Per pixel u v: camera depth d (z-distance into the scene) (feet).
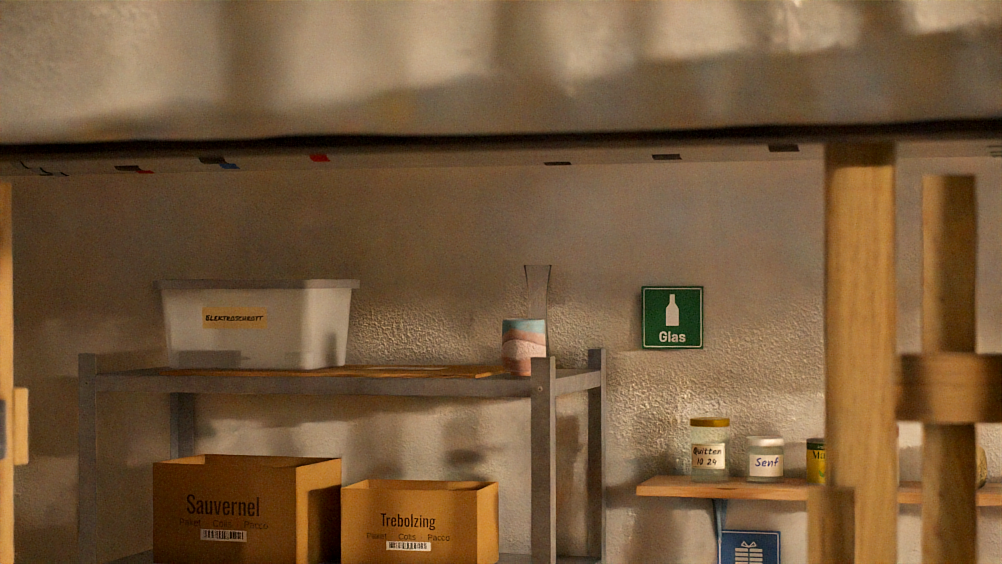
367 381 11.406
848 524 5.632
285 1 5.626
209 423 13.203
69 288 13.513
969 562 5.669
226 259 13.160
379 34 5.556
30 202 13.581
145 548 13.342
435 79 5.522
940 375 5.604
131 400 13.388
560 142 5.590
